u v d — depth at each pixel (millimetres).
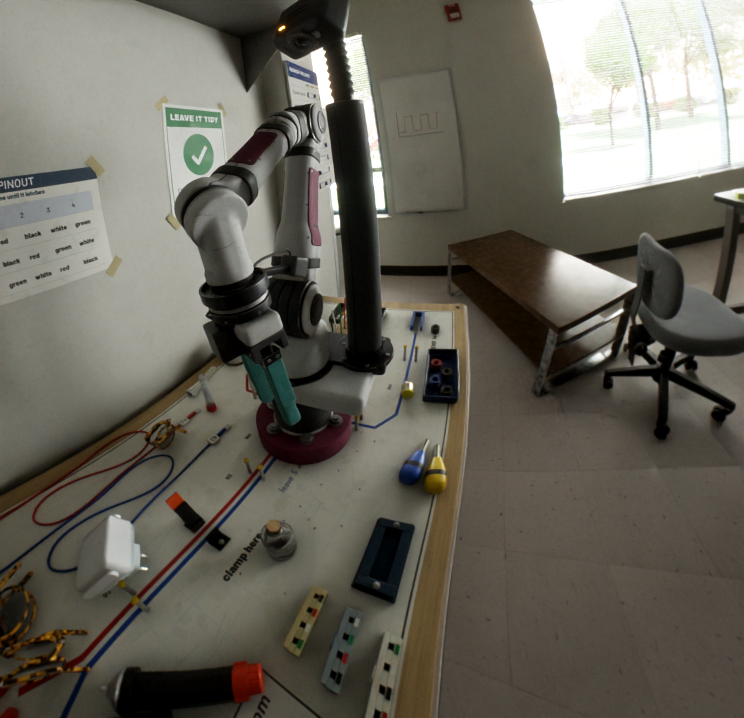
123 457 290
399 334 597
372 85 2473
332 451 295
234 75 896
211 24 805
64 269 403
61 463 242
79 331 394
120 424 386
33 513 130
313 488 238
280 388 221
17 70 377
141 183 571
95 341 413
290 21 348
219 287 243
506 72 1838
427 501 169
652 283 438
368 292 341
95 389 378
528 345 893
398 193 2372
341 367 340
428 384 404
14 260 335
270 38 883
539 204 1712
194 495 231
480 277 1696
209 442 345
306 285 362
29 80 395
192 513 184
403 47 2297
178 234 633
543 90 1673
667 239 942
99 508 177
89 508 172
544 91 1669
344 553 125
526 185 1779
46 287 368
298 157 451
